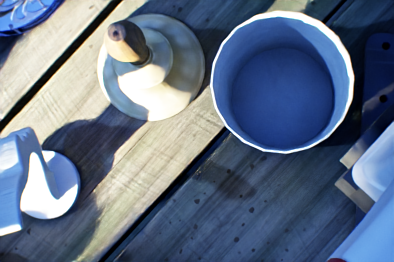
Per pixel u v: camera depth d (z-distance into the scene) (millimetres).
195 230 798
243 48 757
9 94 818
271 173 797
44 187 771
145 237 801
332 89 791
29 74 818
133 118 808
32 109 815
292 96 797
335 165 793
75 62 815
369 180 610
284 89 797
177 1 812
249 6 808
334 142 795
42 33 819
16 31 813
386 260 311
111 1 819
